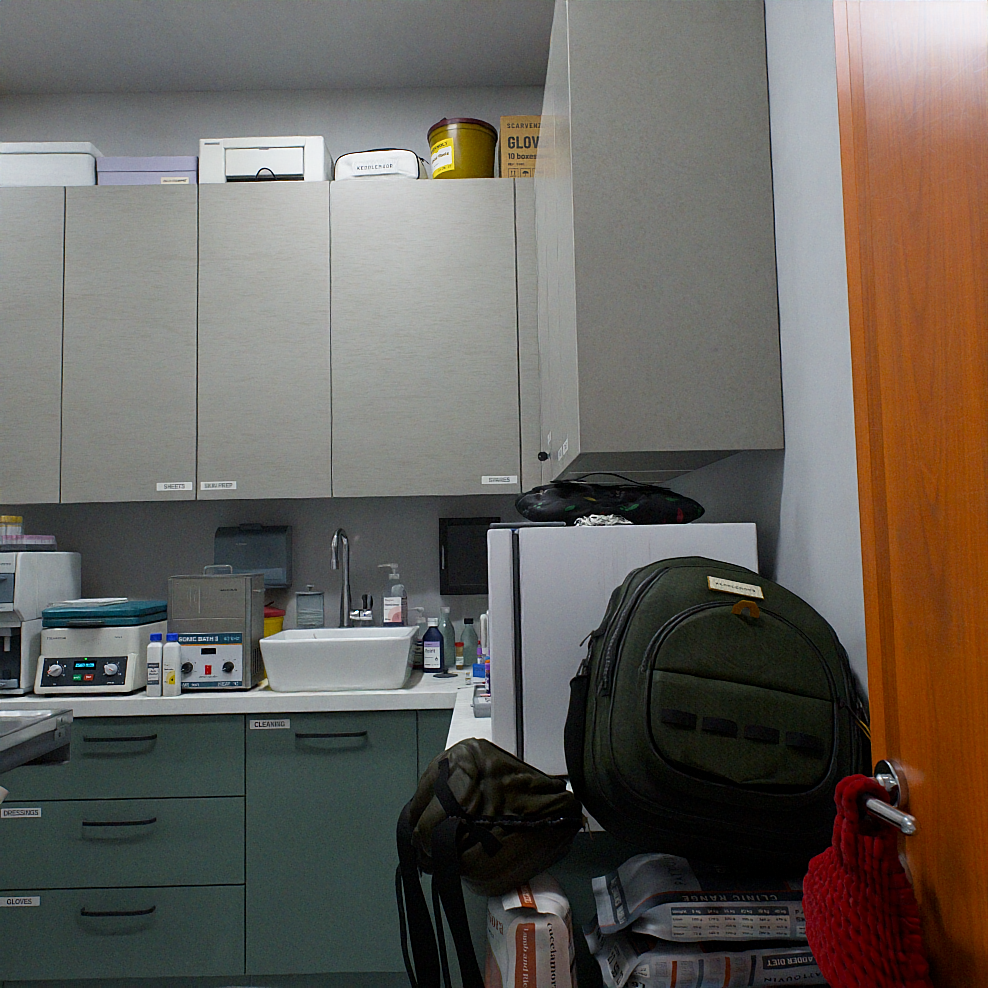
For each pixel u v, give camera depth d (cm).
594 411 158.3
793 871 117.6
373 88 316.3
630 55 163.4
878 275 90.1
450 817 111.3
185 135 314.6
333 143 314.6
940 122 78.7
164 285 274.1
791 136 152.0
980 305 73.3
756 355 159.3
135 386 271.7
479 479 270.0
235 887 237.8
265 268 274.7
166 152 314.1
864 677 126.8
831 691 109.8
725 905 109.8
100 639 246.6
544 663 146.5
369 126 315.2
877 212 90.1
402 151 281.2
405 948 115.7
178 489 269.3
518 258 275.4
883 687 90.5
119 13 269.8
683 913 109.7
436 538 304.1
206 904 237.4
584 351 159.1
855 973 79.1
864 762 122.8
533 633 146.8
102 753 240.3
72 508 304.3
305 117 315.3
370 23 277.6
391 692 241.4
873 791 82.6
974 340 74.2
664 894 112.2
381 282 274.6
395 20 276.3
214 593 249.0
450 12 272.8
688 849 116.4
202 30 279.4
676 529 148.3
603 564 147.8
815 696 108.9
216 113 315.3
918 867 84.3
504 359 272.9
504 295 274.5
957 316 76.6
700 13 164.1
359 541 303.9
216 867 238.2
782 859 112.4
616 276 160.2
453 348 273.1
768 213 161.3
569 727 123.4
